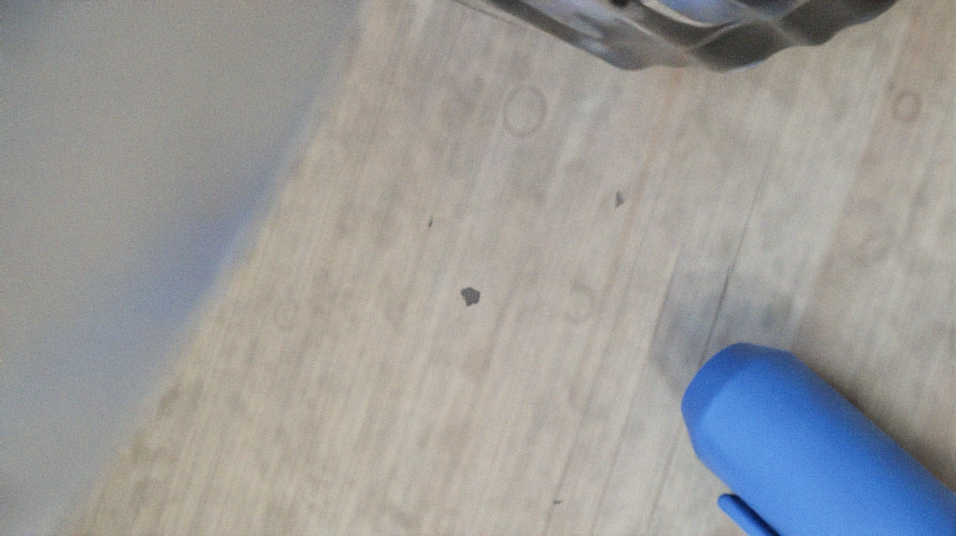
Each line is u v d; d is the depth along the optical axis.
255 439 0.256
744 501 0.211
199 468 0.260
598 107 0.237
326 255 0.254
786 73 0.225
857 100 0.220
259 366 0.258
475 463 0.239
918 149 0.216
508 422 0.238
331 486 0.249
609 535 0.229
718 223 0.227
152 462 0.264
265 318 0.258
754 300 0.224
